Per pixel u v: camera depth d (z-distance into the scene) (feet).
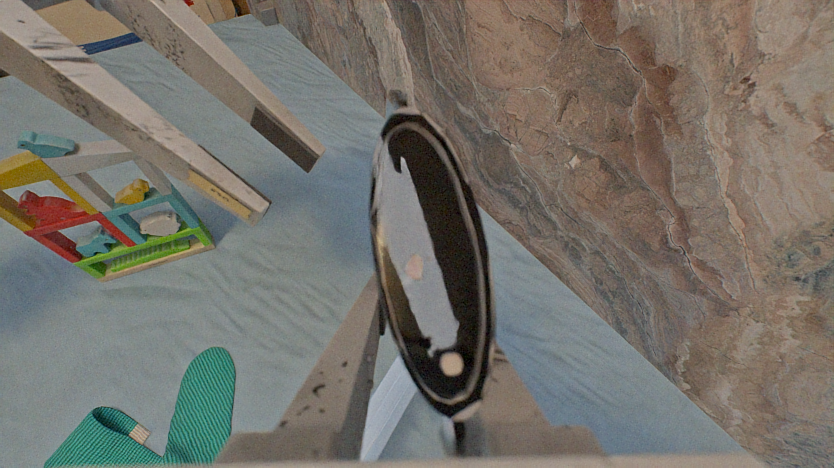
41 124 2.039
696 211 1.005
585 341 1.492
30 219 1.210
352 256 1.661
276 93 2.327
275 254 1.644
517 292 1.604
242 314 1.474
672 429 1.319
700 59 0.825
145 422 1.236
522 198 1.572
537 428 0.194
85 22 3.281
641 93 0.964
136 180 1.273
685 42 0.831
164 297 1.496
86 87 0.365
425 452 1.233
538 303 1.579
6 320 1.405
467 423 0.280
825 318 0.887
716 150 0.891
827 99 0.698
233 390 1.303
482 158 1.655
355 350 0.302
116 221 1.321
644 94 0.959
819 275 0.852
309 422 0.215
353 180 1.932
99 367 1.327
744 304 1.030
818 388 0.984
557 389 1.377
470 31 1.329
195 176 0.418
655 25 0.861
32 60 0.359
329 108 2.270
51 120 2.062
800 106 0.733
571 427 0.196
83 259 1.392
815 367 0.963
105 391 1.283
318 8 2.197
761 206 0.875
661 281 1.215
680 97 0.896
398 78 1.879
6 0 0.349
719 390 1.252
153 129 0.390
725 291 1.055
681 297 1.184
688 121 0.908
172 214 1.449
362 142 2.107
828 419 1.005
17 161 1.058
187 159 0.401
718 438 1.311
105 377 1.309
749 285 0.992
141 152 0.425
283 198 1.833
